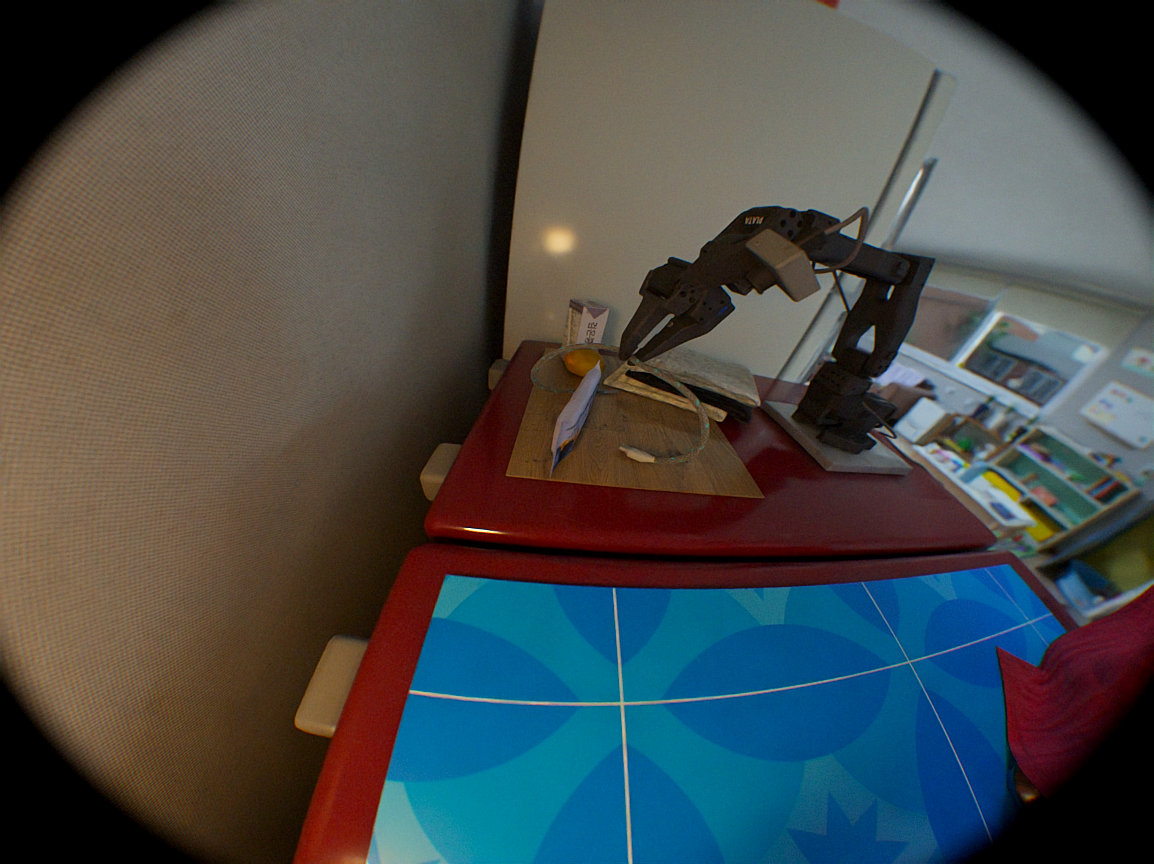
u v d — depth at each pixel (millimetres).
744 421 351
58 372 55
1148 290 795
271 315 147
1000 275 1962
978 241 1680
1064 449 1510
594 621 148
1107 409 1221
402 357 323
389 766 79
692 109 331
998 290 1998
